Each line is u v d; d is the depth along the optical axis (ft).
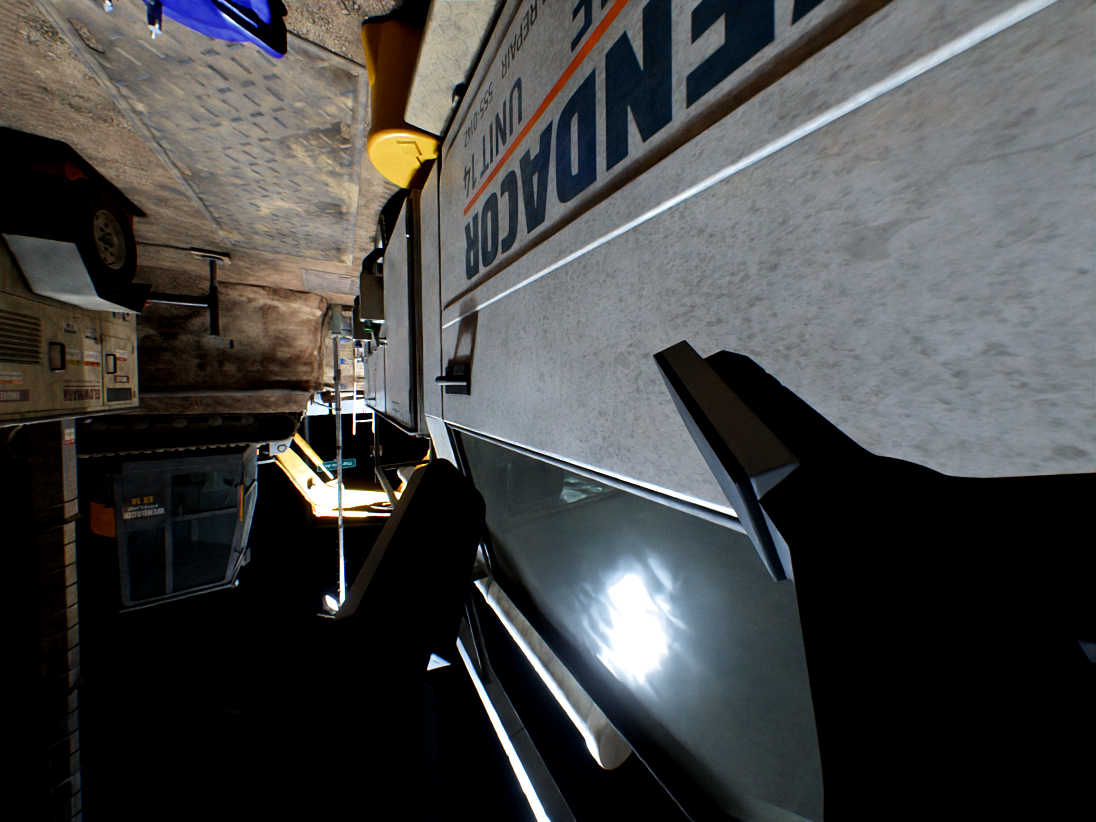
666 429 1.044
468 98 2.559
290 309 13.653
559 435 1.546
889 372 0.622
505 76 1.946
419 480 0.243
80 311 6.624
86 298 5.966
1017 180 0.502
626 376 1.183
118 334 7.775
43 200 5.497
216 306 9.629
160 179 6.171
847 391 0.673
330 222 7.828
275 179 6.171
